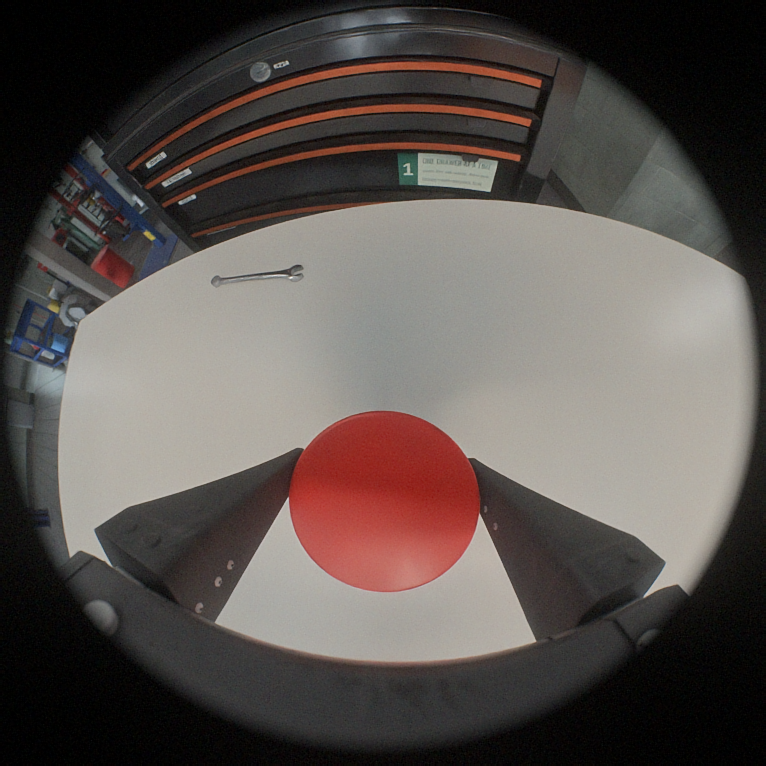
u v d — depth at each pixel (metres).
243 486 0.063
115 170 0.168
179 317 0.242
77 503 0.195
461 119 0.186
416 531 0.079
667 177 0.443
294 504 0.086
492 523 0.070
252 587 0.157
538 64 0.081
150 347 0.239
